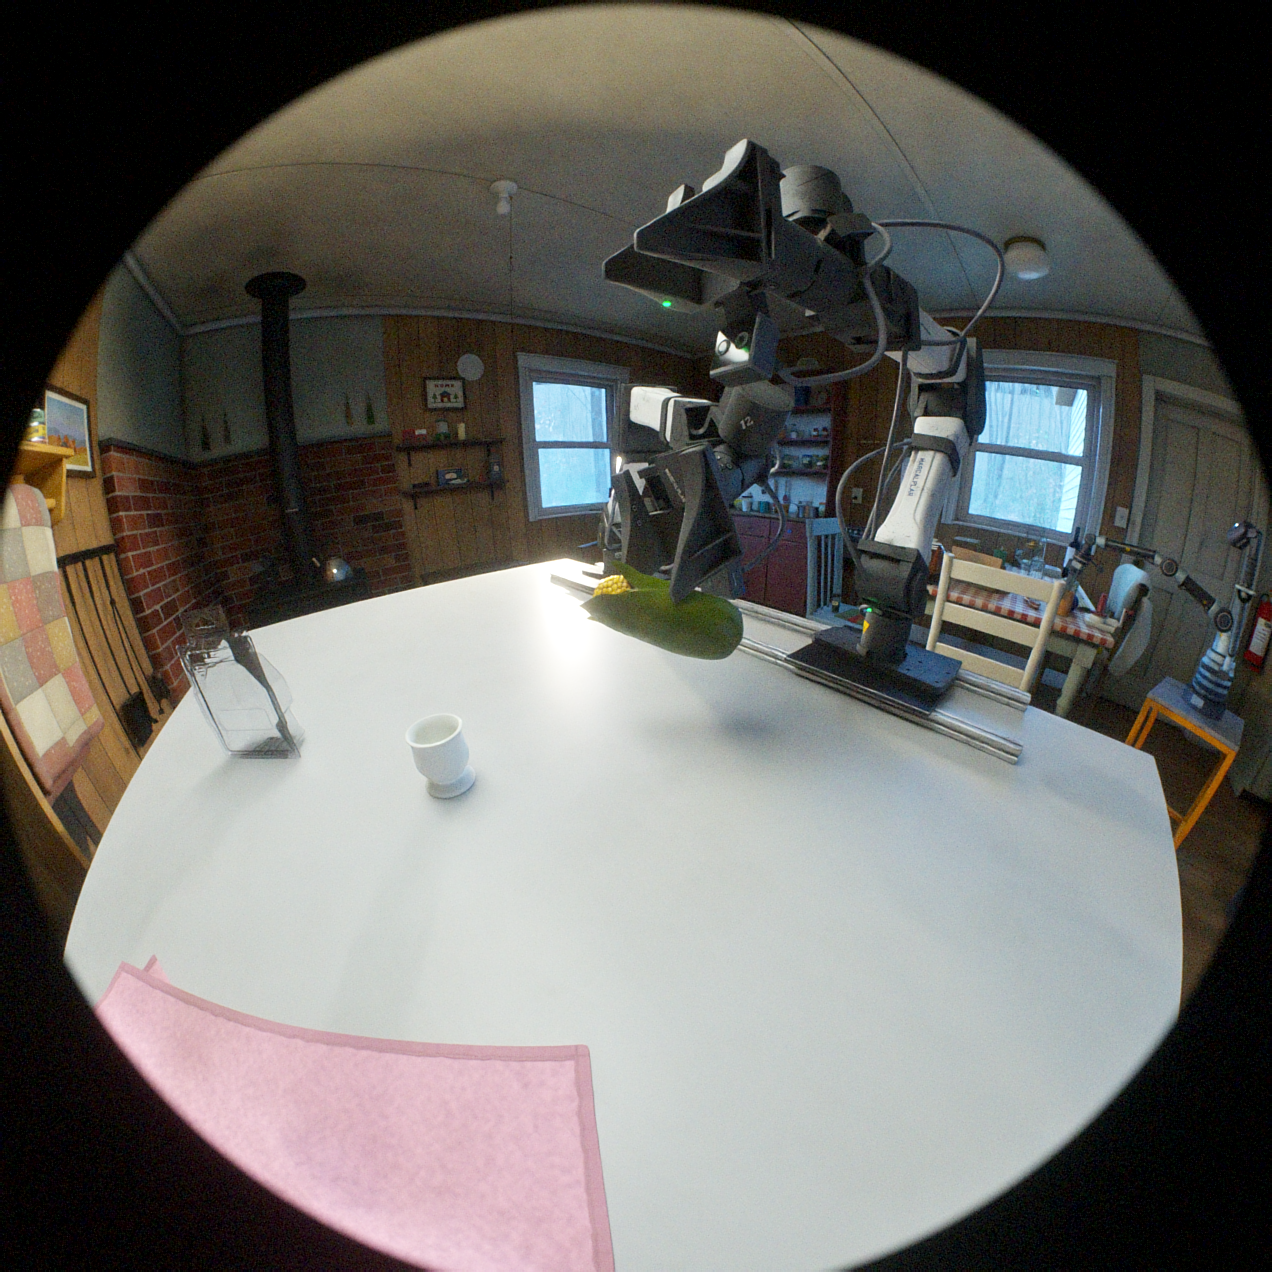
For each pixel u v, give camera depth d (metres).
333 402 1.869
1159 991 0.080
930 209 0.889
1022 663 2.110
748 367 0.220
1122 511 1.354
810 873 0.244
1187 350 0.652
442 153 0.723
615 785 0.338
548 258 1.618
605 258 1.666
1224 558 0.911
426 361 2.125
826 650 0.524
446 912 0.220
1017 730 0.363
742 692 0.479
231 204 0.511
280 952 0.169
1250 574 0.284
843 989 0.168
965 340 0.312
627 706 0.458
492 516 2.822
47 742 0.281
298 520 1.682
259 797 0.294
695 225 0.158
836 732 0.394
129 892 0.158
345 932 0.194
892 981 0.166
